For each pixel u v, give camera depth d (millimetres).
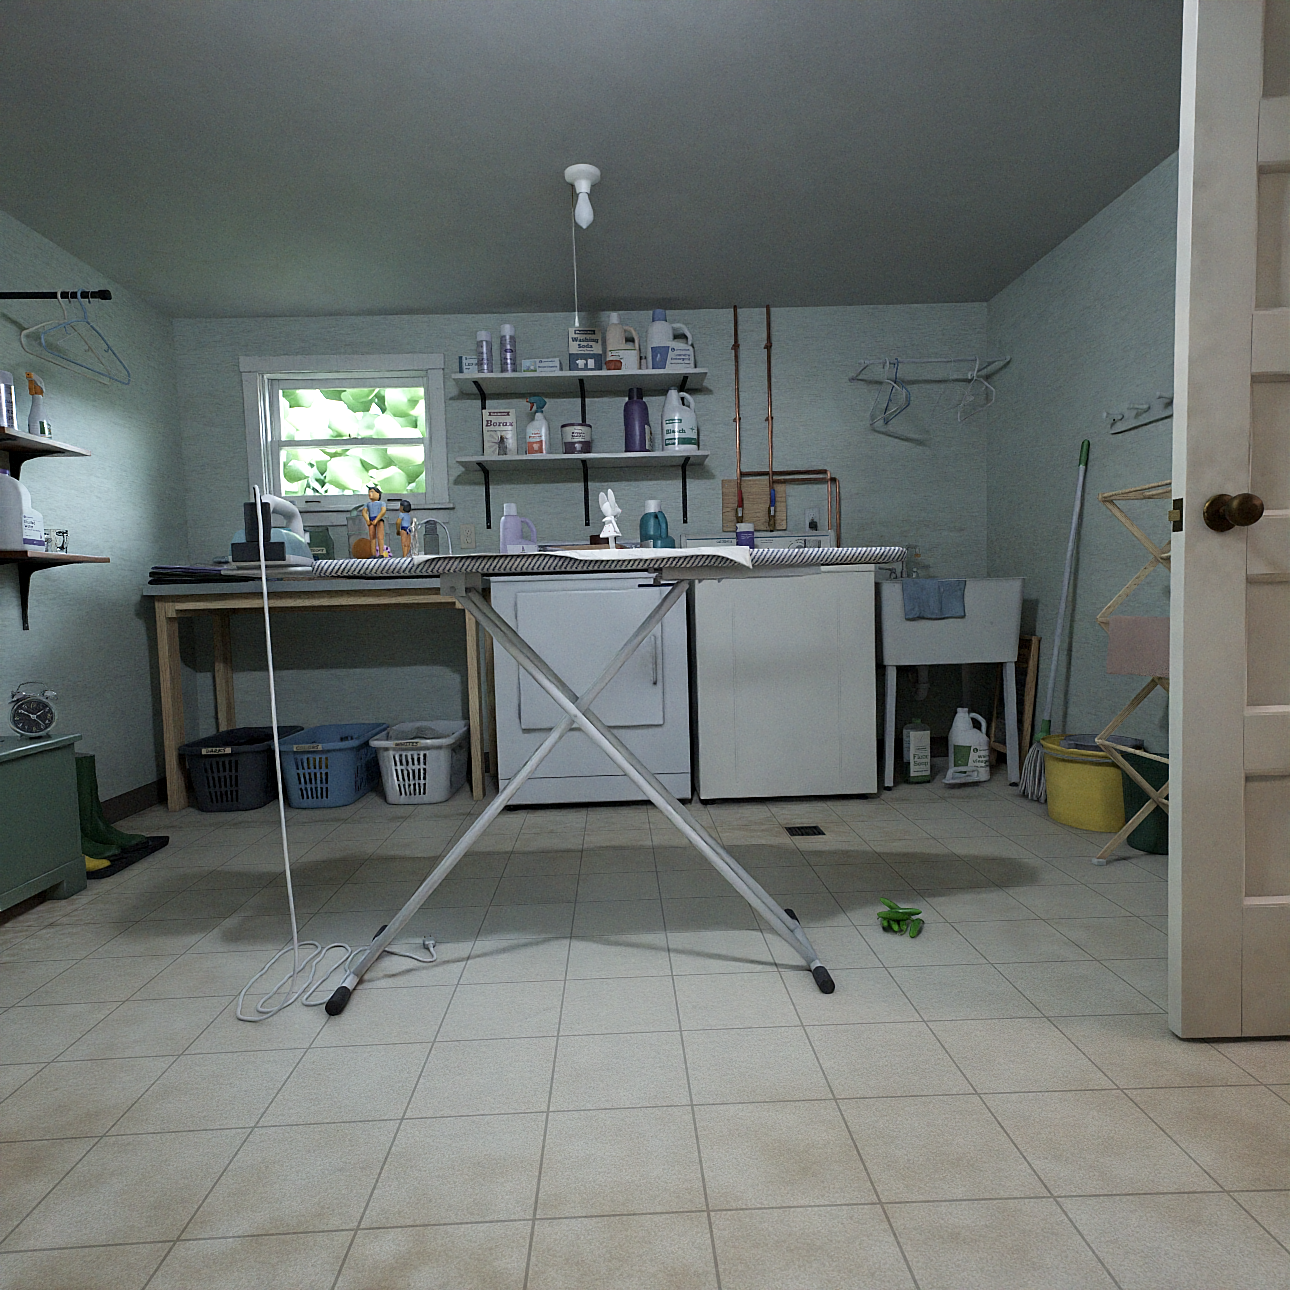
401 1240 1080
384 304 3710
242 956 1971
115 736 3291
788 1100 1346
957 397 3945
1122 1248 1038
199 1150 1273
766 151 2532
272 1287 1015
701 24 1970
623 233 3060
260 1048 1557
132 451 3471
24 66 2071
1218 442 1418
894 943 1929
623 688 3164
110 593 3287
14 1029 1667
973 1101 1333
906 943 1928
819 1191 1143
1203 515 1424
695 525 3949
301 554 1729
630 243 3147
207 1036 1609
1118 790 2723
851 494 3960
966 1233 1065
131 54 2031
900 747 4037
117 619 3327
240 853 2801
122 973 1903
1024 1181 1154
